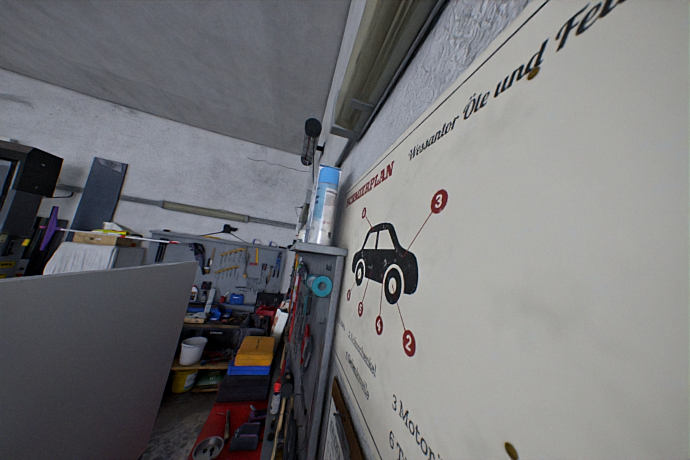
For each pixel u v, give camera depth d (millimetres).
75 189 3373
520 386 154
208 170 3780
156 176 3610
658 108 123
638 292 116
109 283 757
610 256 125
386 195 417
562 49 170
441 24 349
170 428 2469
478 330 187
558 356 138
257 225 3890
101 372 817
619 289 121
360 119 621
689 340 104
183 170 3699
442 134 281
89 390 790
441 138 281
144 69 2732
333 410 494
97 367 795
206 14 1963
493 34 242
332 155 1328
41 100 3409
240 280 3738
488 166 205
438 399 218
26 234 2904
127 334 890
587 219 135
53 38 2617
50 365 648
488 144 210
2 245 2736
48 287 595
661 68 126
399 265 326
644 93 128
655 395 109
